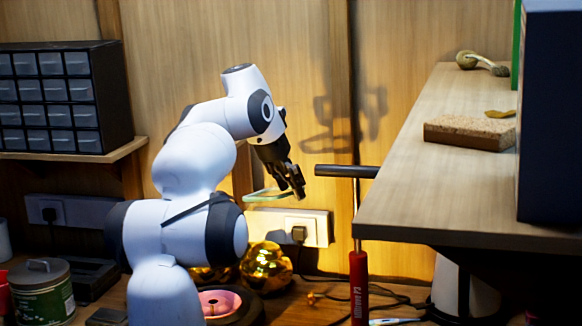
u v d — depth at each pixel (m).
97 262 1.884
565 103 0.595
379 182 0.776
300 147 1.780
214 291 1.682
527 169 0.623
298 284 1.795
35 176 2.115
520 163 0.624
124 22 1.842
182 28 1.789
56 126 1.787
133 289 0.940
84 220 2.053
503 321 1.537
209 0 1.739
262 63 1.743
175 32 1.800
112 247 0.998
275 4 1.683
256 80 1.360
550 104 0.599
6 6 1.956
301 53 1.700
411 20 1.584
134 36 1.845
